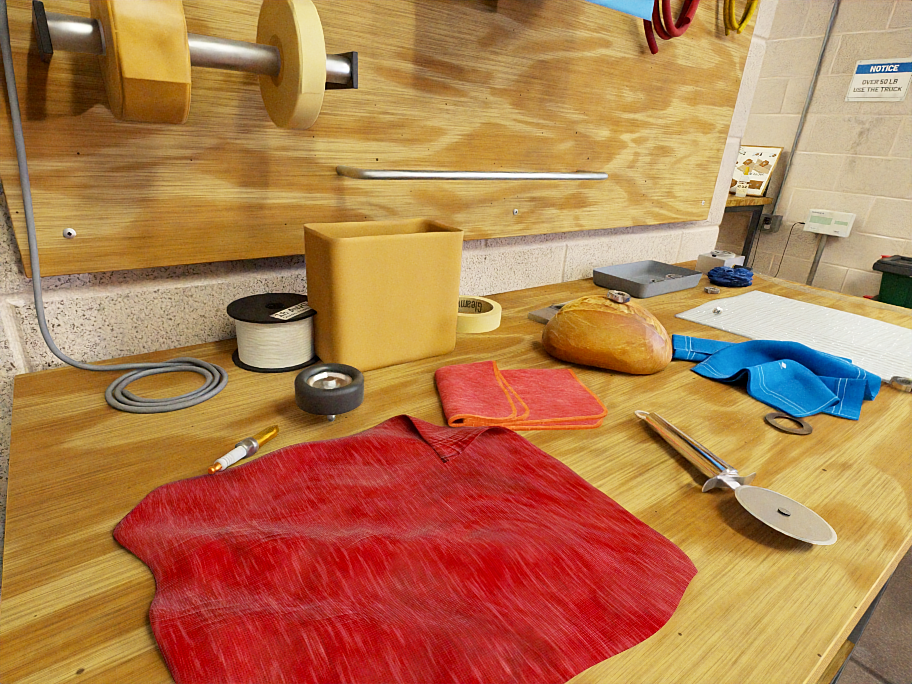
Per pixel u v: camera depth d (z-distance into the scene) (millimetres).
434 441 434
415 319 574
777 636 286
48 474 375
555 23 738
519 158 784
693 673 263
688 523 368
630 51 849
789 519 356
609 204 952
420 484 389
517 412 487
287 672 247
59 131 455
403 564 308
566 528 351
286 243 611
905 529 376
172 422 448
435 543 321
